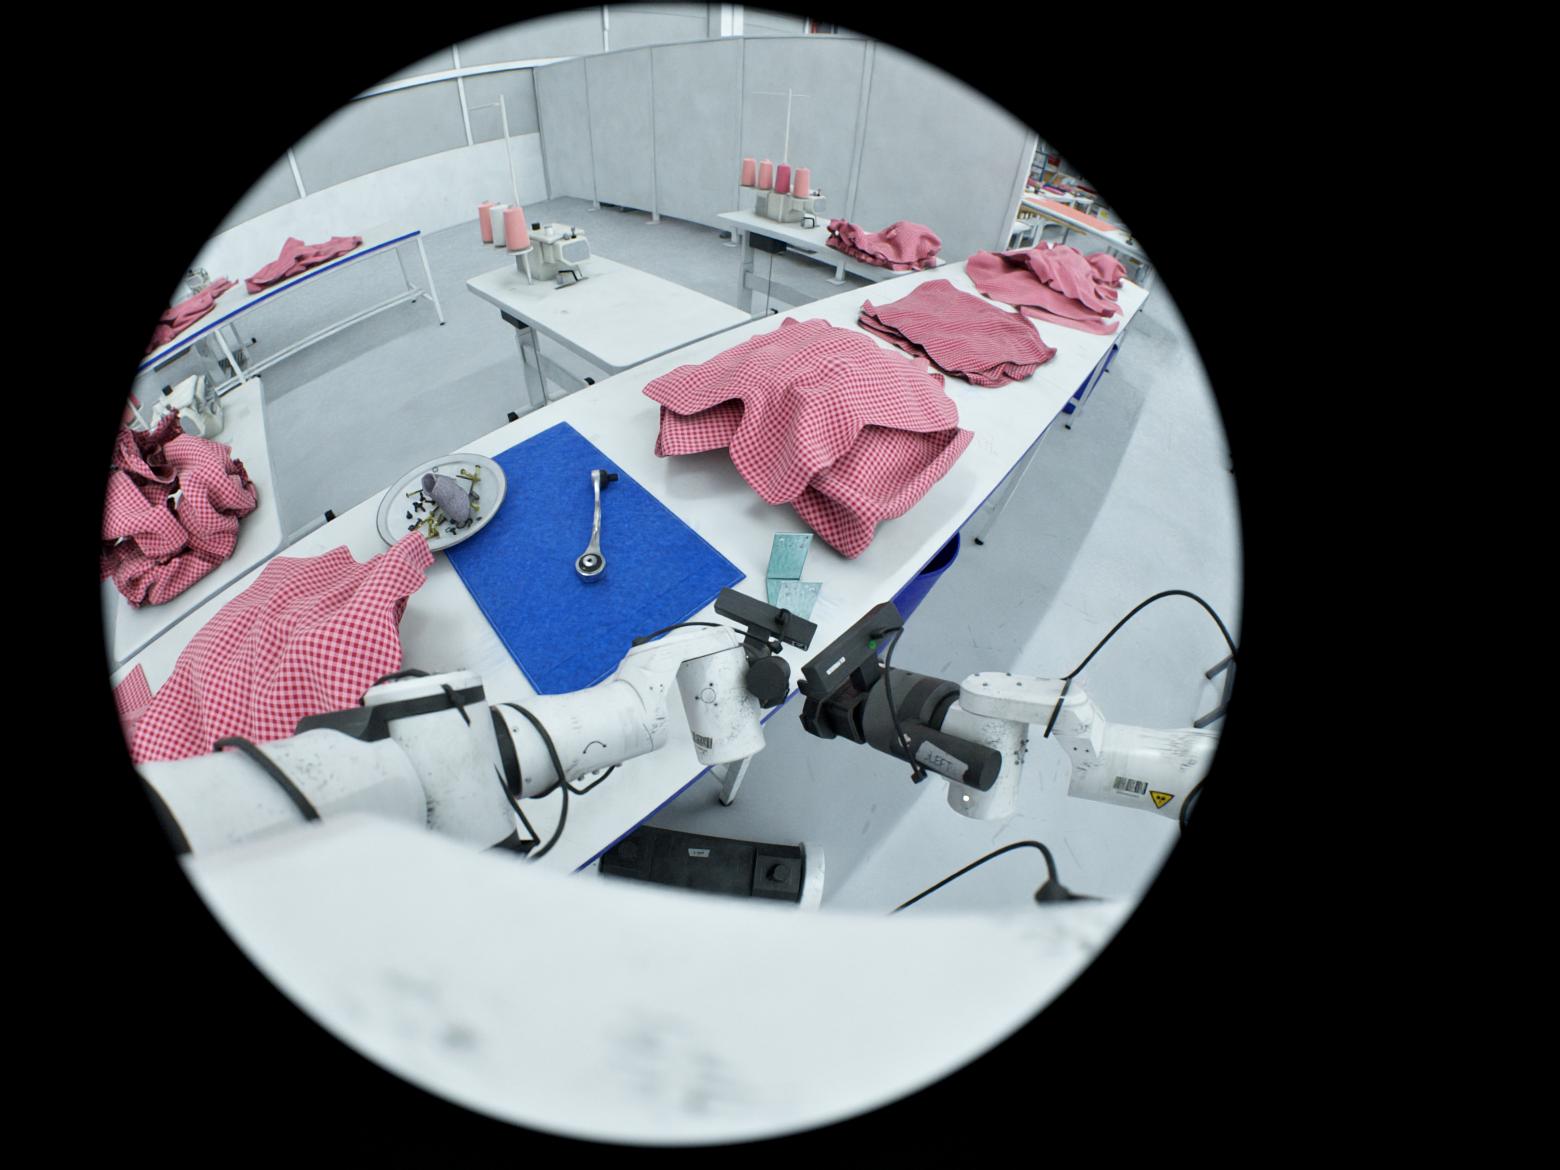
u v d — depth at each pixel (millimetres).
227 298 2459
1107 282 2279
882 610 488
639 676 394
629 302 1588
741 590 839
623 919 54
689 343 1395
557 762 321
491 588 844
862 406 855
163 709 509
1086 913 50
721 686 432
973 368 1302
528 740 321
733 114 3326
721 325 1457
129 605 829
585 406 1183
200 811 117
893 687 448
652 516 941
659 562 873
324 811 170
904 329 1402
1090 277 1936
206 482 797
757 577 855
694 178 4113
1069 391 1304
